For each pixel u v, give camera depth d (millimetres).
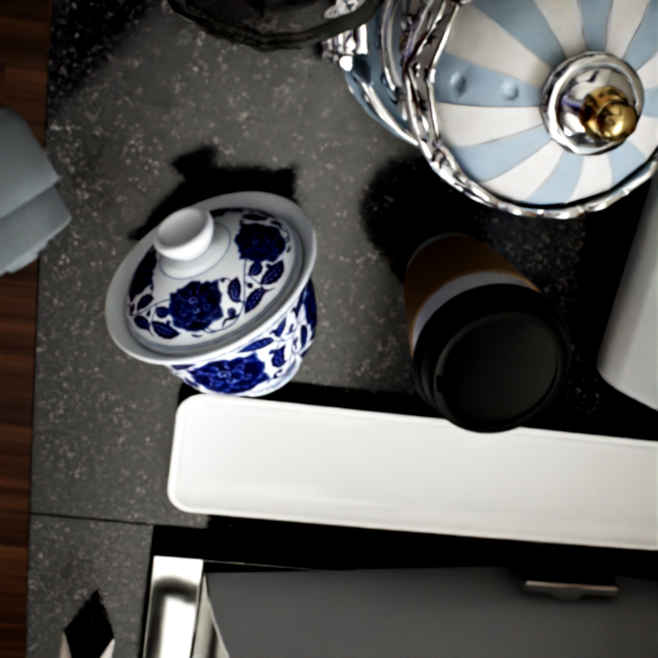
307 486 512
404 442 505
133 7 396
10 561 1640
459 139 288
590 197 314
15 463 1548
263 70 414
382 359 487
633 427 521
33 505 509
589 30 262
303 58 413
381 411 495
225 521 525
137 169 429
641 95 261
